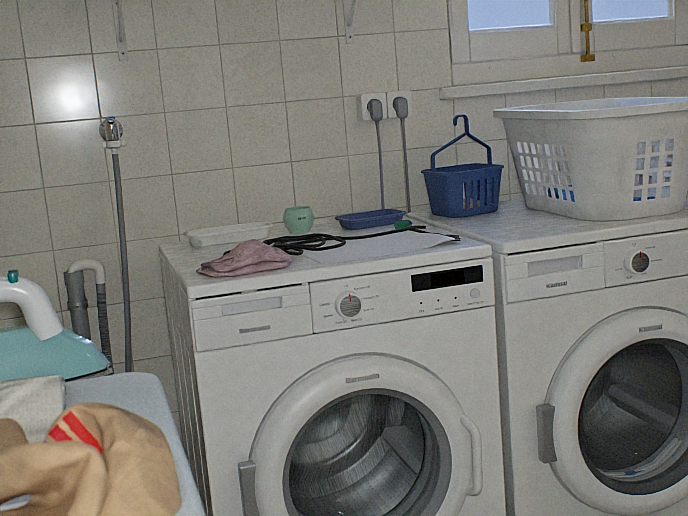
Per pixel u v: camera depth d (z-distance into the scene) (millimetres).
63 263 2241
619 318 1921
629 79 2563
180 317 1876
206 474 1780
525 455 1933
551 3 2663
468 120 2239
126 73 2214
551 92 2535
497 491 1927
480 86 2442
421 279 1798
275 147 2343
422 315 1812
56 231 2225
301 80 2336
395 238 1988
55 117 2185
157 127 2254
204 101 2276
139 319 2314
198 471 1949
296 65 2326
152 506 691
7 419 780
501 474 1924
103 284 2235
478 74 2617
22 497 759
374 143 2415
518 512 1949
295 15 2306
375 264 1769
